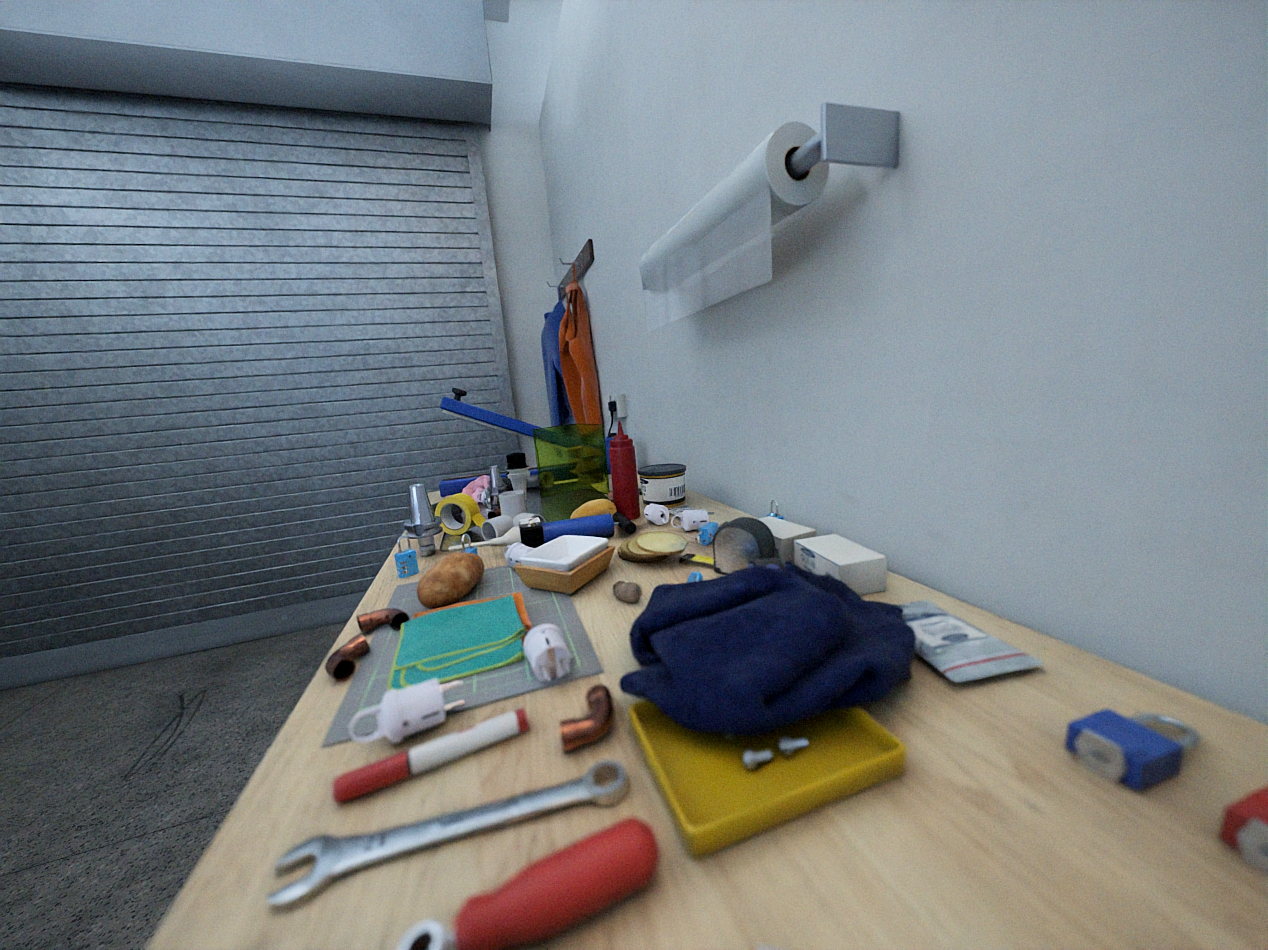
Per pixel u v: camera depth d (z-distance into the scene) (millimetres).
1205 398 351
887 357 617
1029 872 243
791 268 774
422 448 2619
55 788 1554
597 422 2092
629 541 756
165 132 2094
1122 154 376
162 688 2106
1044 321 443
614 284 1701
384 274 2439
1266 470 328
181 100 2097
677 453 1350
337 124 2285
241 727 1787
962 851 256
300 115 2235
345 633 576
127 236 2105
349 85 2094
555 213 2527
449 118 2394
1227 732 319
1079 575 444
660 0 1079
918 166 541
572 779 327
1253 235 320
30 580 2173
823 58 651
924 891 238
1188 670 381
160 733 1792
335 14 1948
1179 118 345
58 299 2069
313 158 2275
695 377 1171
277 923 249
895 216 578
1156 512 386
